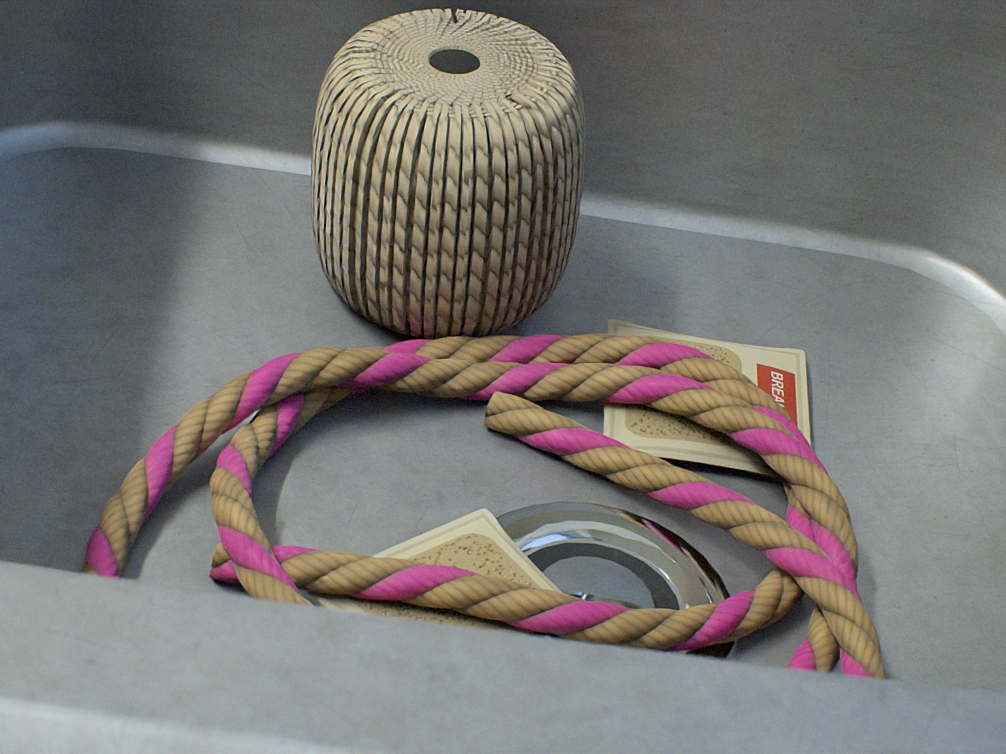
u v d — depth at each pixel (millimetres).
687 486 653
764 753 364
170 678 356
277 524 637
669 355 688
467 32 688
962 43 731
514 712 362
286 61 739
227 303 702
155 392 668
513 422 670
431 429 675
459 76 670
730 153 755
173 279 706
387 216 666
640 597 633
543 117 665
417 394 685
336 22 731
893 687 378
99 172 740
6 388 660
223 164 752
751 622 624
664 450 675
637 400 681
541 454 674
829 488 649
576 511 657
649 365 690
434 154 657
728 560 654
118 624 363
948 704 377
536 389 683
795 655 618
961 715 376
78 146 748
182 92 746
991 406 721
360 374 663
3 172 732
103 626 362
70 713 348
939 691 379
